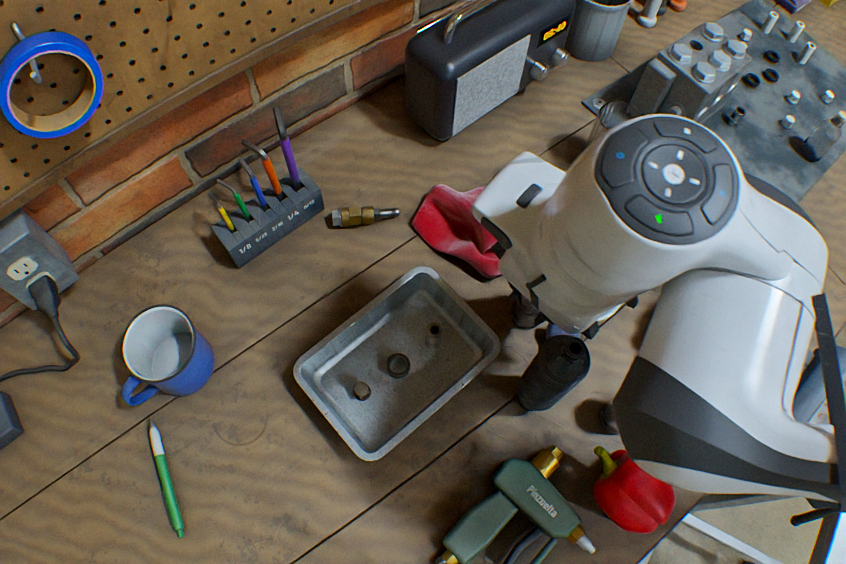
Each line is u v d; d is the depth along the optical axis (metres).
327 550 0.562
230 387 0.635
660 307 0.315
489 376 0.645
